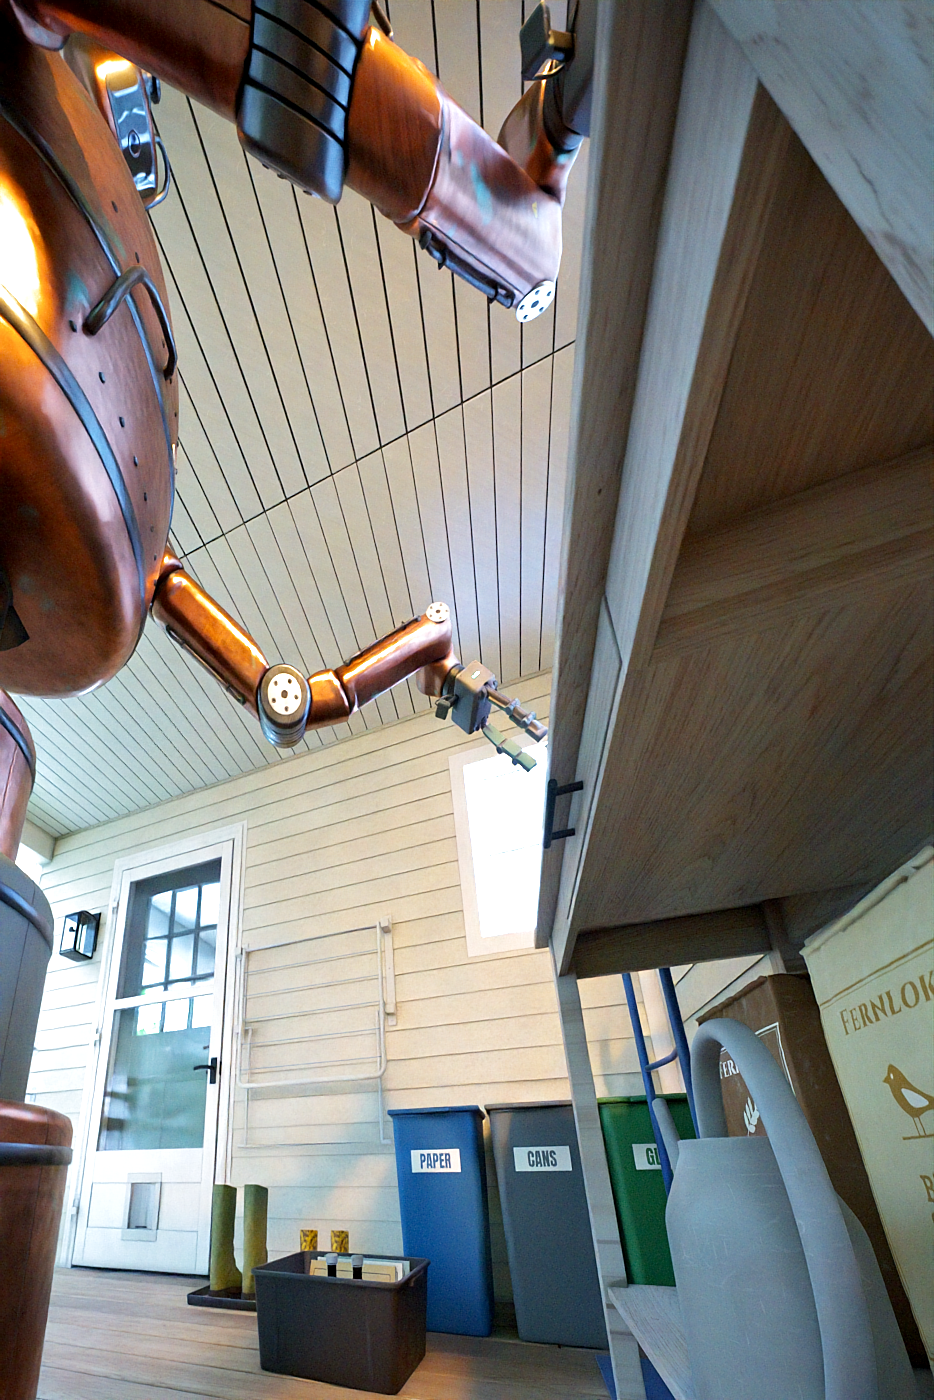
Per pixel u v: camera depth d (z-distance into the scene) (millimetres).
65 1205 2694
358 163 418
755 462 352
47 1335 1542
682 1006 1682
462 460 1731
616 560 388
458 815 2429
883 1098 487
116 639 582
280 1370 1230
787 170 247
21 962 383
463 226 482
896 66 123
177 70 399
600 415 328
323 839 2709
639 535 336
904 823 587
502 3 1046
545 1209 1469
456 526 1911
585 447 343
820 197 254
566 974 1050
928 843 626
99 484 474
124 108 774
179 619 848
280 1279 1275
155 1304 1867
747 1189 406
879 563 333
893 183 127
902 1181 478
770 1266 375
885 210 130
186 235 1300
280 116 383
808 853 642
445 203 459
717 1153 441
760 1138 421
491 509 1863
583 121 479
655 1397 1056
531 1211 1482
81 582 514
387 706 2663
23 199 414
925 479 336
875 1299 355
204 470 1742
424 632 907
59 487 448
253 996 2598
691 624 371
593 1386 1131
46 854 3570
